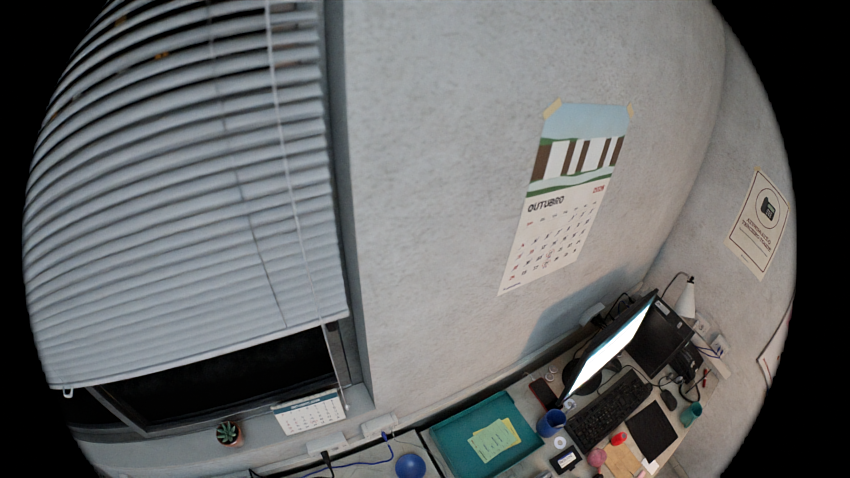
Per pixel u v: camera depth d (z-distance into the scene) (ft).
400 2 0.920
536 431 3.280
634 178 2.447
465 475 2.901
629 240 3.278
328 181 1.380
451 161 1.449
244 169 1.159
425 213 1.572
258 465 2.582
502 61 1.232
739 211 2.951
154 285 1.215
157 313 1.278
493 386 4.005
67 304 0.958
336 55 1.055
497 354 3.261
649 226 3.420
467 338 2.651
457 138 1.385
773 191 2.212
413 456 2.998
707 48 1.909
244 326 1.606
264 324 1.642
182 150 0.994
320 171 1.316
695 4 1.452
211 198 1.146
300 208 1.357
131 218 1.015
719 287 3.475
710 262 3.596
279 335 1.734
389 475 2.904
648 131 2.126
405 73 1.099
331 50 1.099
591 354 2.794
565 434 3.216
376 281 1.706
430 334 2.315
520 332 3.180
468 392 3.441
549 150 1.703
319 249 1.567
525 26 1.162
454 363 2.864
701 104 2.423
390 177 1.355
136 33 0.646
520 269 2.346
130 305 1.192
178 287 1.304
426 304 2.050
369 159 1.258
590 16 1.244
